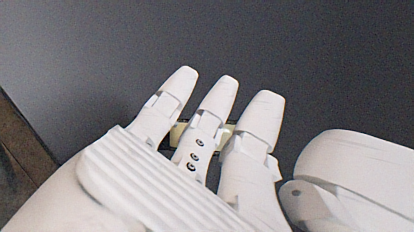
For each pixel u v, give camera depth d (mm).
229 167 91
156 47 239
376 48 317
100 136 206
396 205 93
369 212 92
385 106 298
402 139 290
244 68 270
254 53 279
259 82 272
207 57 256
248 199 77
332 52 307
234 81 121
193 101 239
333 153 101
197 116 109
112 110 214
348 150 102
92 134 204
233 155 96
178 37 250
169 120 102
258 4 299
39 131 193
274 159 98
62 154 194
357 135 106
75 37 218
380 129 290
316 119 279
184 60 246
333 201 90
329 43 309
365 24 323
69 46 214
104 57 222
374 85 304
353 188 94
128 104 219
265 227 72
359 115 290
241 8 288
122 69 224
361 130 286
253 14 292
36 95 198
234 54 269
